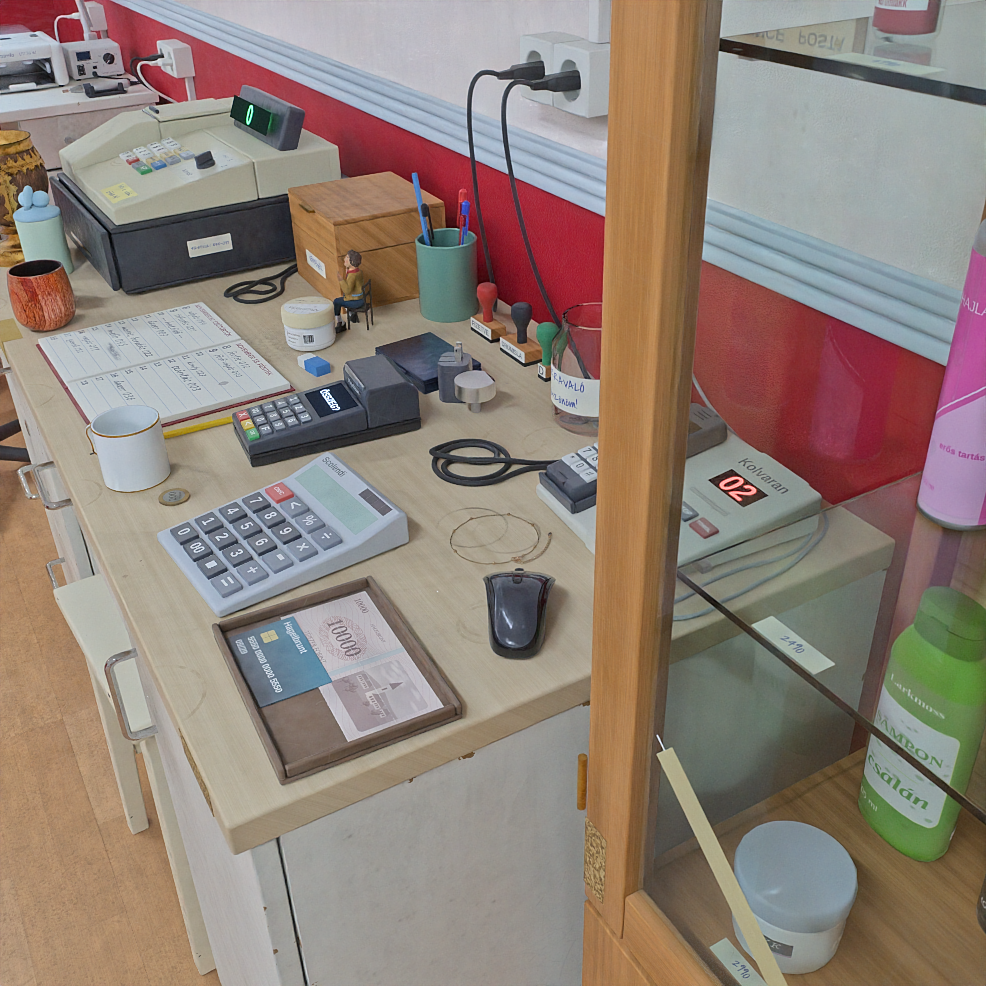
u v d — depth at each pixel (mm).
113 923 1481
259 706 737
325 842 709
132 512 967
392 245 1340
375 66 1556
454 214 1470
